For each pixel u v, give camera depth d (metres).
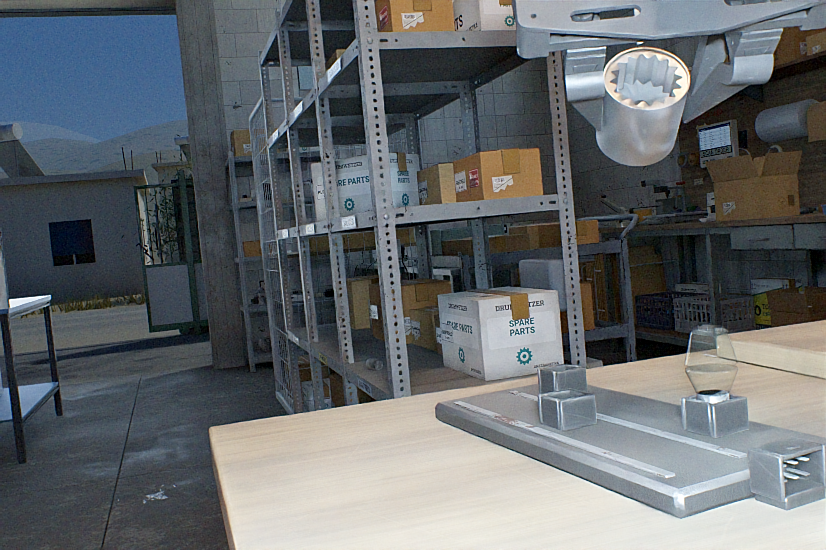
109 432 4.632
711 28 0.357
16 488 3.624
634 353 3.235
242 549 0.321
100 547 2.782
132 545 2.774
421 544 0.309
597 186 7.111
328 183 2.390
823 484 0.315
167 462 3.846
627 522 0.311
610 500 0.337
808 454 0.321
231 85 6.684
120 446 4.261
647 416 0.422
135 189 9.467
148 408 5.257
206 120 6.634
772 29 0.378
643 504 0.329
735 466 0.328
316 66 2.370
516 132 7.439
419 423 0.504
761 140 5.044
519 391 0.515
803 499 0.310
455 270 3.887
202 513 3.050
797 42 4.354
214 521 2.947
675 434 0.379
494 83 7.363
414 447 0.449
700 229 4.605
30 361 8.481
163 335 9.975
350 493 0.379
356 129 3.413
